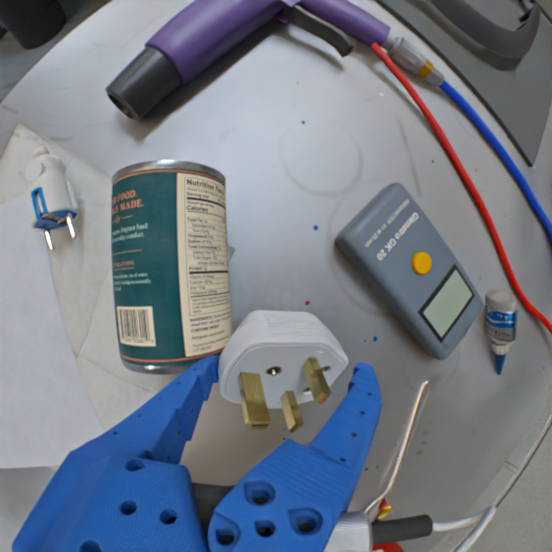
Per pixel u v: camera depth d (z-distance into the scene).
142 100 0.152
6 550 0.146
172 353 0.123
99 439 0.064
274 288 0.198
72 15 0.879
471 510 0.283
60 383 0.169
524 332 0.250
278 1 0.163
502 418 0.249
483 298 0.235
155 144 0.180
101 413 0.176
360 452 0.065
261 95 0.193
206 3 0.141
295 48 0.197
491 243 0.236
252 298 0.196
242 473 0.197
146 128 0.178
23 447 0.161
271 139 0.195
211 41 0.153
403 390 0.220
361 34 0.189
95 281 0.175
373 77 0.210
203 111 0.186
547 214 0.258
